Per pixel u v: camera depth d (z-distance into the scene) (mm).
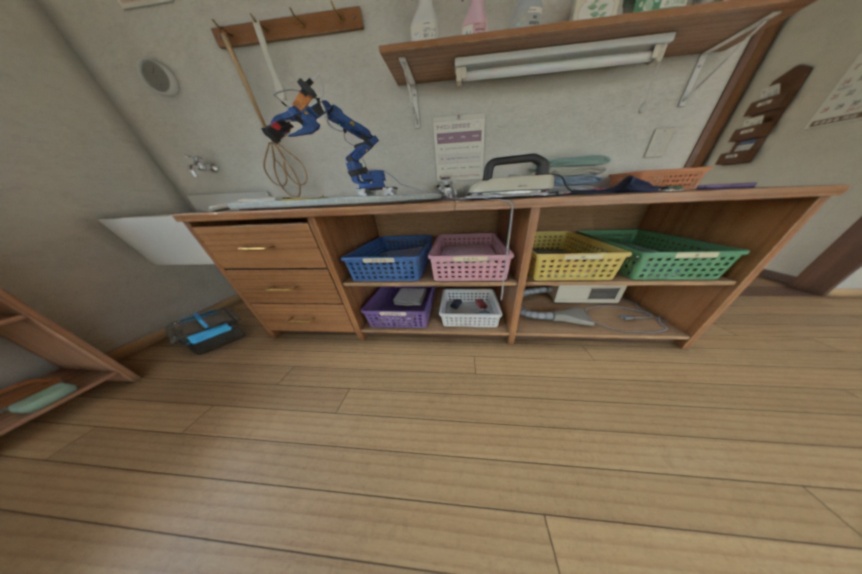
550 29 555
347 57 761
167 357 906
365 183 742
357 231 900
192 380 779
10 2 698
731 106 1513
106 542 408
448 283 740
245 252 722
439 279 752
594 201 528
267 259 731
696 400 620
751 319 969
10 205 693
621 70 722
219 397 705
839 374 680
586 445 524
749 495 428
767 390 639
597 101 771
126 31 771
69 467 531
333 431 584
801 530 382
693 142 815
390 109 835
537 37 576
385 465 504
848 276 1054
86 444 582
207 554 388
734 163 1526
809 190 477
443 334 936
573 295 1020
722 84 720
